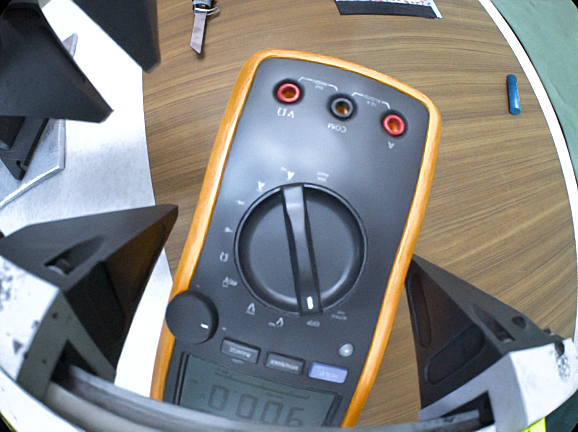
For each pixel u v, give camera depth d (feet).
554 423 1.826
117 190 0.914
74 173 0.918
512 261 0.904
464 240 0.909
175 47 0.963
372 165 0.301
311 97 0.307
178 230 0.901
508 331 0.178
